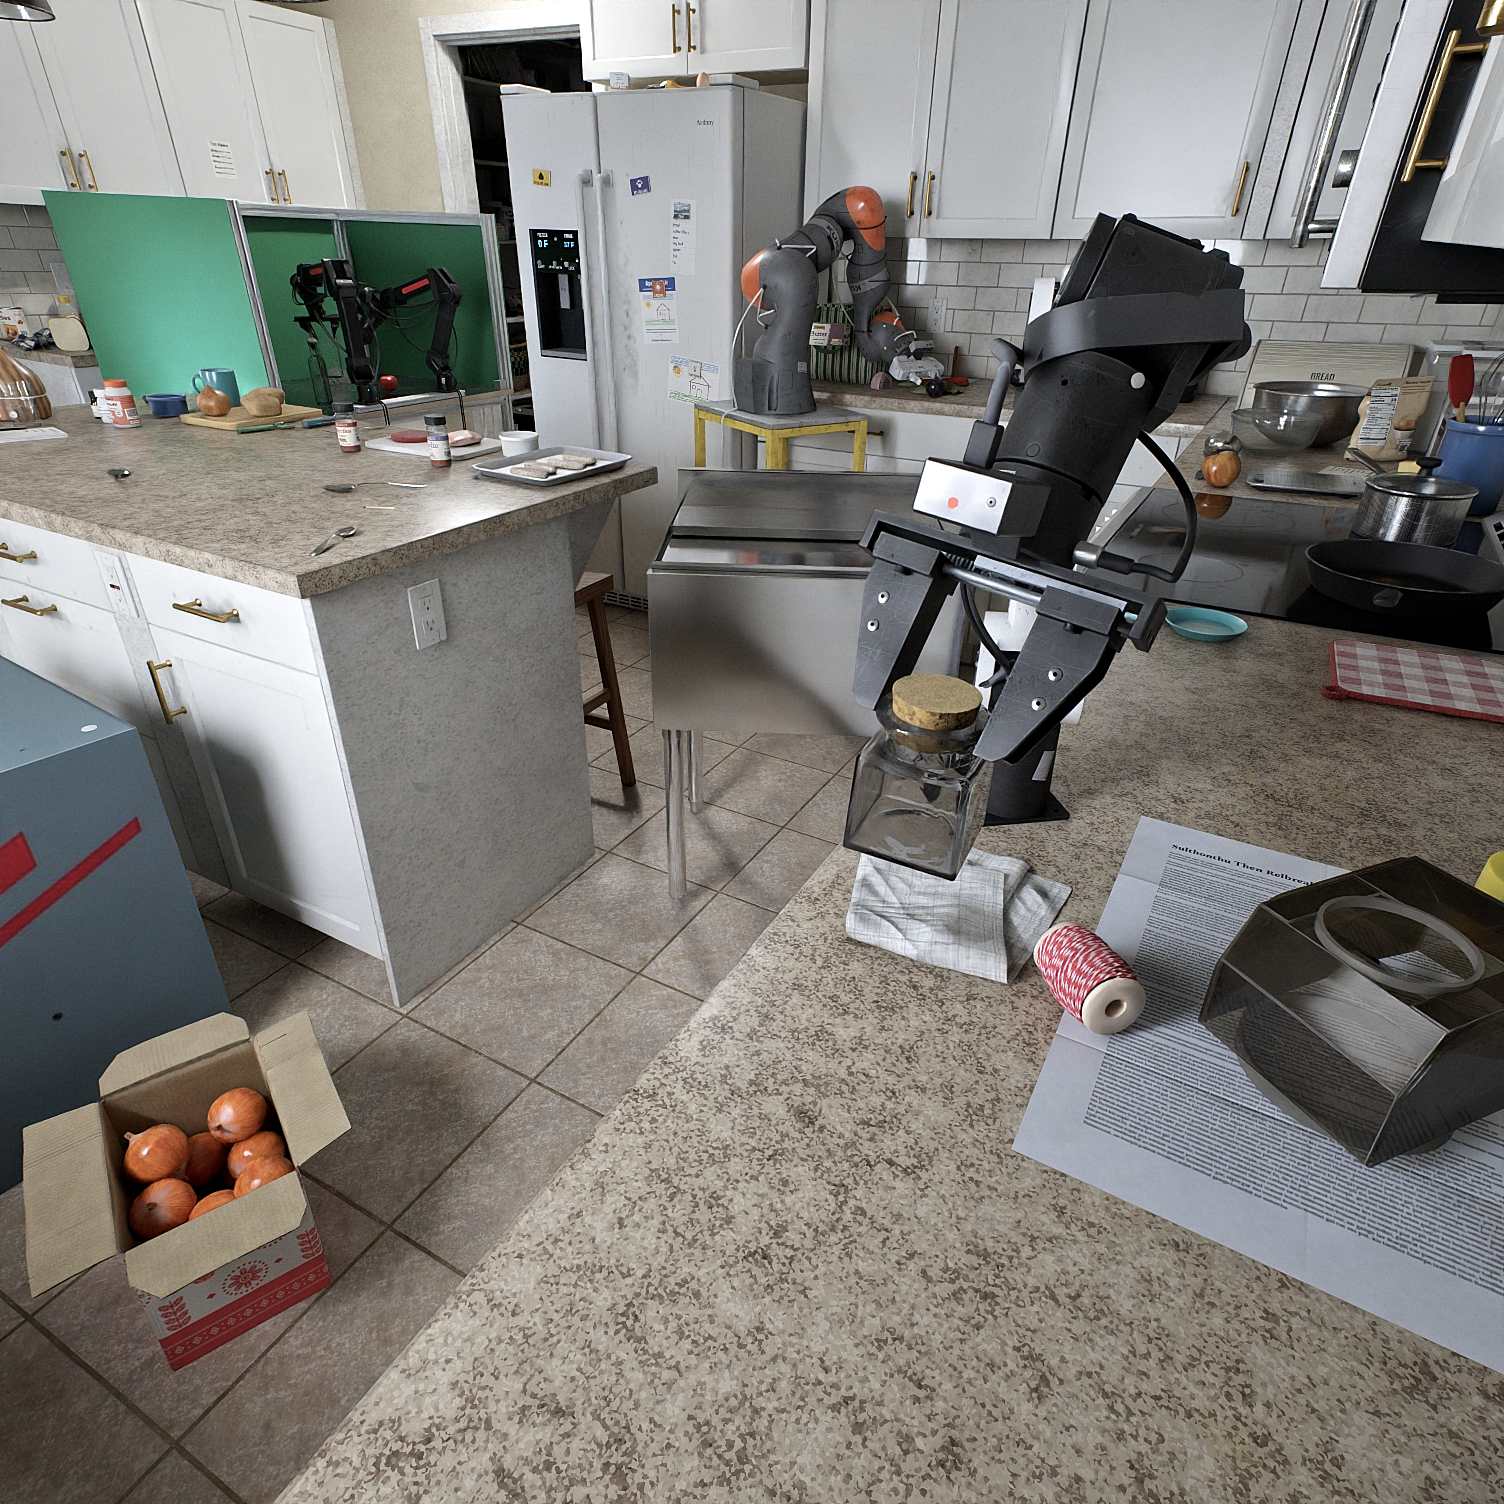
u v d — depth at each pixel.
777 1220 0.507
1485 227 0.485
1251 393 2.932
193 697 1.801
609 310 3.291
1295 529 1.743
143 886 1.572
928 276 3.527
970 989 0.665
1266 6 2.570
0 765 1.379
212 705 1.780
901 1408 0.430
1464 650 1.248
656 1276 0.480
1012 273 3.387
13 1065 1.496
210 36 3.939
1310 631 1.295
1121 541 1.664
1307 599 1.403
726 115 2.889
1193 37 2.663
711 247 3.077
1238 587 1.448
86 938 1.524
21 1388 1.299
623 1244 0.494
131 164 3.799
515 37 3.997
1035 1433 0.423
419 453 2.196
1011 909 0.743
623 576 3.840
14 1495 1.197
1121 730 1.024
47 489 1.825
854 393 3.221
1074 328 0.427
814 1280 0.480
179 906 1.632
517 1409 0.427
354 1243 1.469
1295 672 1.170
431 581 1.685
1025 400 0.444
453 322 4.092
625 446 3.557
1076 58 2.798
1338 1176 0.541
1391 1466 0.419
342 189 4.556
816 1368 0.444
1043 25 2.812
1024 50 2.856
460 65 4.349
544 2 3.832
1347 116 2.579
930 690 0.457
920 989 0.664
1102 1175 0.536
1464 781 0.940
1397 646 1.250
